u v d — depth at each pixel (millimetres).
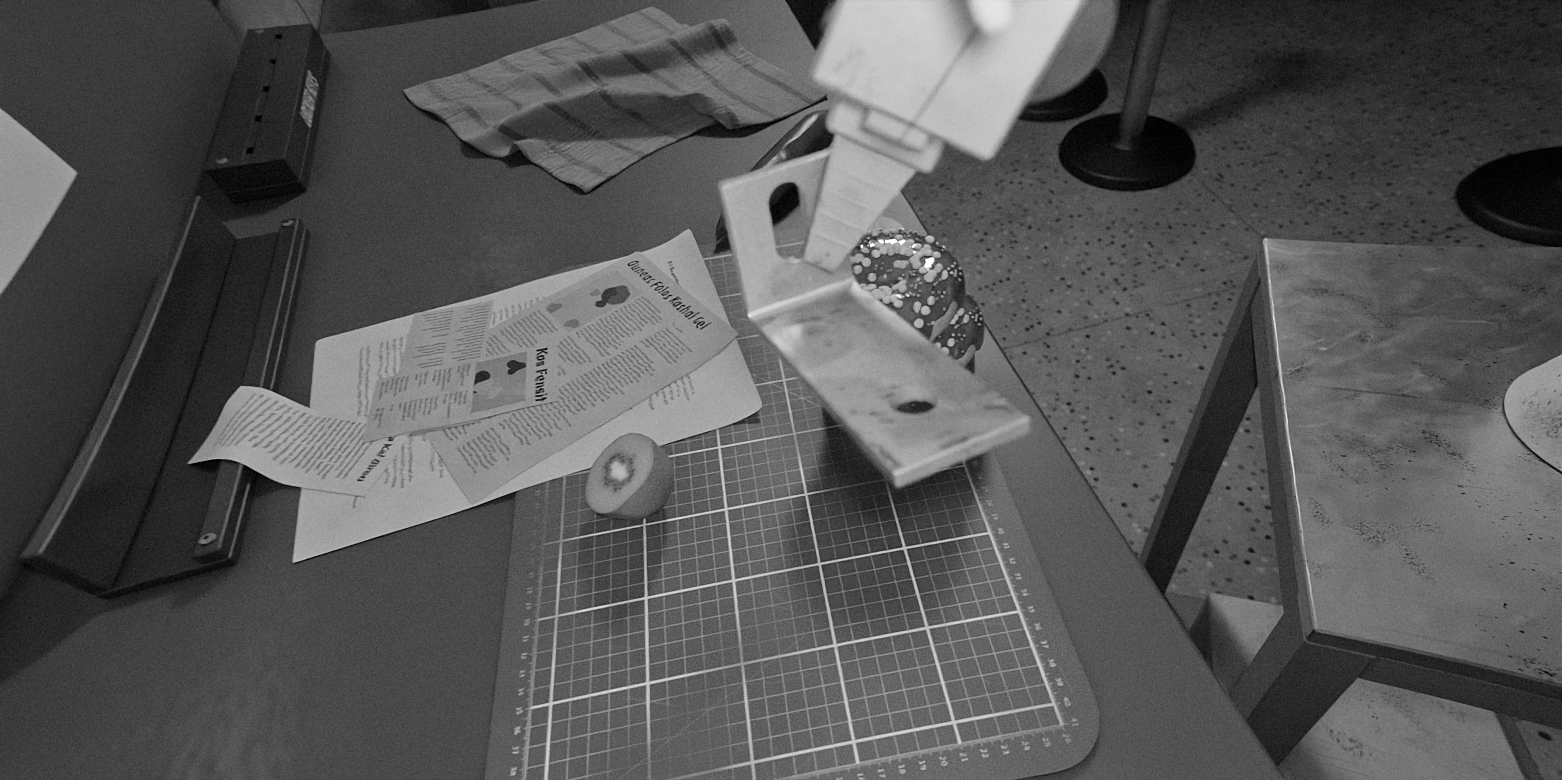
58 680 490
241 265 717
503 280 690
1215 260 1960
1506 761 943
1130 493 1561
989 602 458
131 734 464
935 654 441
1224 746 405
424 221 755
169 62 849
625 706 439
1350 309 695
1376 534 561
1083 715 415
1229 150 2234
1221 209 2079
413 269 709
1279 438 633
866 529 495
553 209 751
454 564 510
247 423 579
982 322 519
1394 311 689
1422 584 538
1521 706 526
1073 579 466
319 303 689
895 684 433
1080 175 2202
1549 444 587
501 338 638
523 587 491
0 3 698
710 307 633
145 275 702
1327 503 579
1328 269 728
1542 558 546
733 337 605
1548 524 561
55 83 703
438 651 473
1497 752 948
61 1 754
